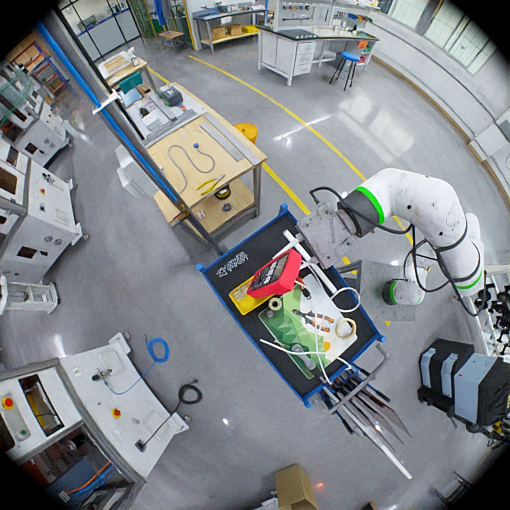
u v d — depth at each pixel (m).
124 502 0.314
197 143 0.941
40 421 0.406
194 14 1.737
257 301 0.776
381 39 2.079
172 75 2.338
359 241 1.656
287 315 0.764
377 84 2.311
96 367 0.932
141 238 1.681
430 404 1.082
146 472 0.583
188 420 1.290
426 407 1.235
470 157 2.020
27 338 1.403
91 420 0.592
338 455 1.187
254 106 2.040
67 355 1.403
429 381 1.186
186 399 1.369
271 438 1.276
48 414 0.438
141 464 0.611
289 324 0.757
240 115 2.000
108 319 1.515
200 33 2.174
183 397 1.373
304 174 1.802
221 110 2.031
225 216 1.462
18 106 0.866
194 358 1.457
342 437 1.245
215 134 0.958
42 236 1.174
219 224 1.449
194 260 1.633
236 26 2.151
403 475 0.987
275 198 1.745
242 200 1.488
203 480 1.123
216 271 0.807
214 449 1.241
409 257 0.787
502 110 1.040
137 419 0.902
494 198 1.836
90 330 1.484
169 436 0.999
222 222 1.452
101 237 1.693
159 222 1.711
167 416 1.173
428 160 1.912
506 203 1.831
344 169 1.822
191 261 1.631
